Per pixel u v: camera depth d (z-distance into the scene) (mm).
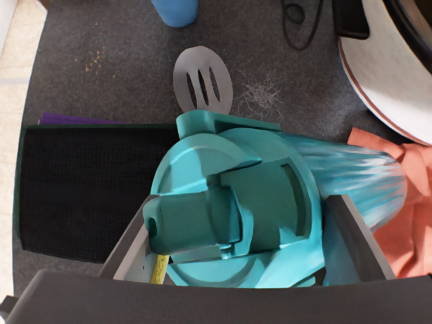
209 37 391
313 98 374
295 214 105
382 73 277
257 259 102
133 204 351
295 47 376
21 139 397
